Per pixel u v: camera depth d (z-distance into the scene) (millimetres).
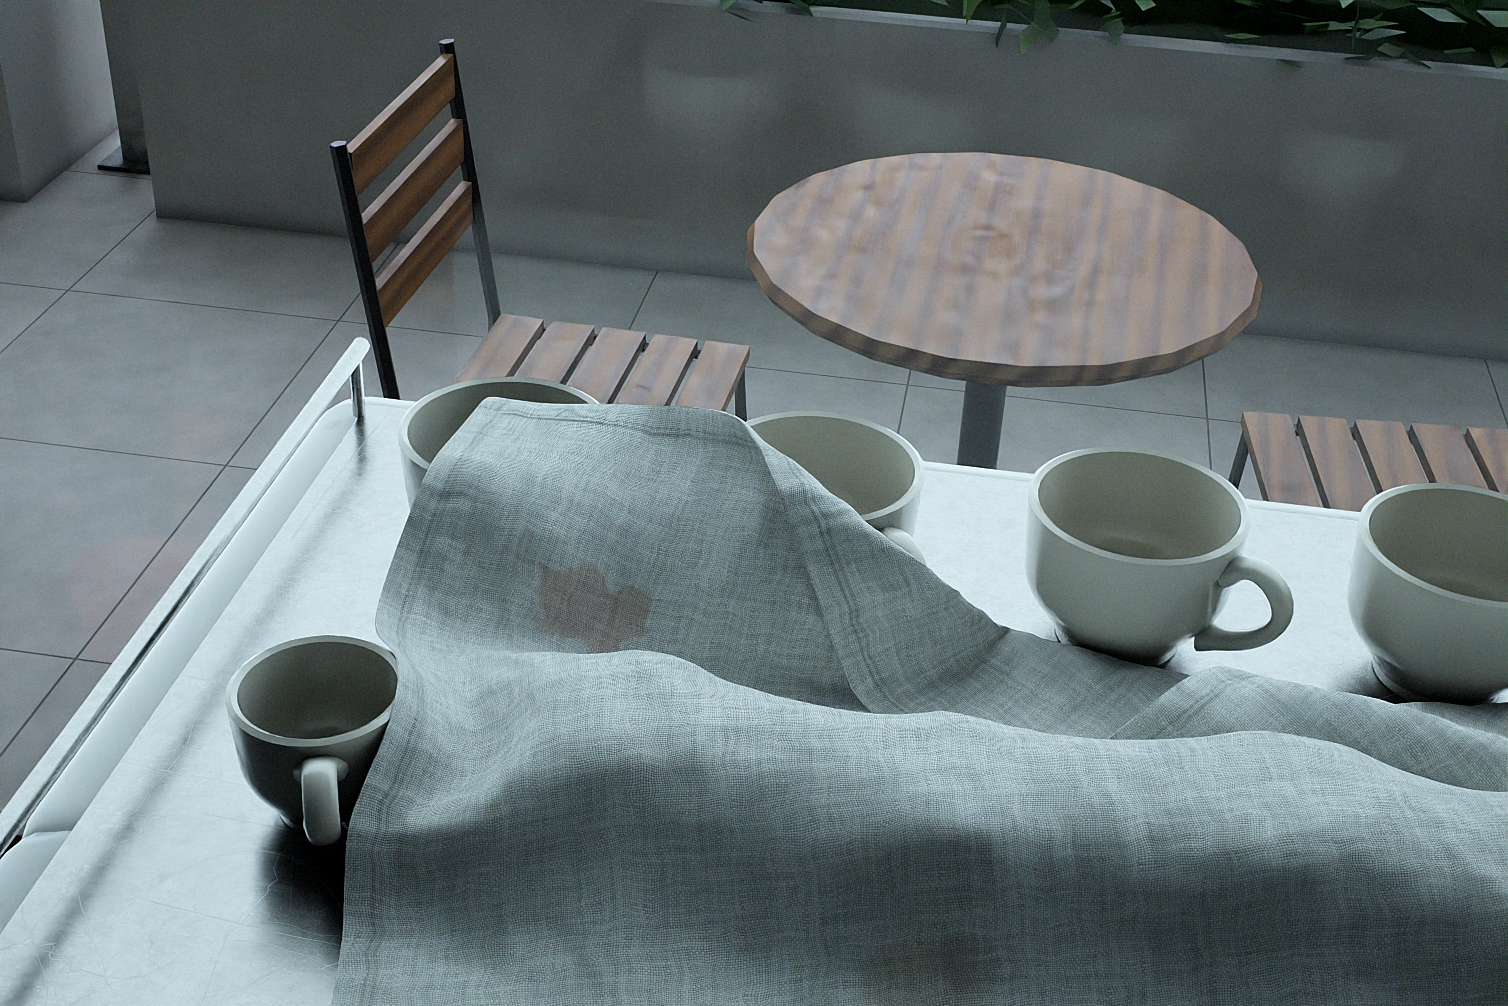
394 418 884
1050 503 758
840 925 591
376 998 584
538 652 674
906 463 758
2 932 602
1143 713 648
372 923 606
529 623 714
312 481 840
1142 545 778
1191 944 585
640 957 596
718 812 602
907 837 585
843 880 590
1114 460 765
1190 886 584
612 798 603
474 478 722
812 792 599
